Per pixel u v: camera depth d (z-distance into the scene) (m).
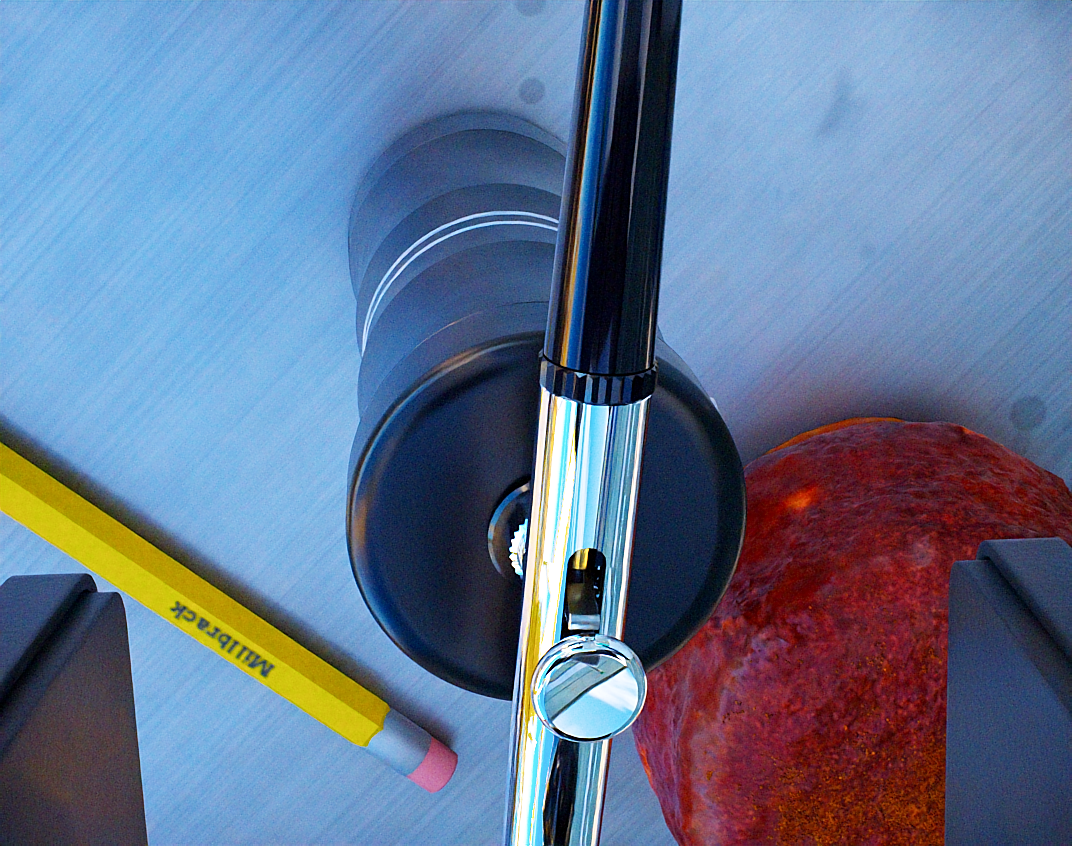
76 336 0.310
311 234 0.309
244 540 0.327
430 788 0.340
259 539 0.328
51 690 0.103
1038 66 0.312
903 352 0.329
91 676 0.112
